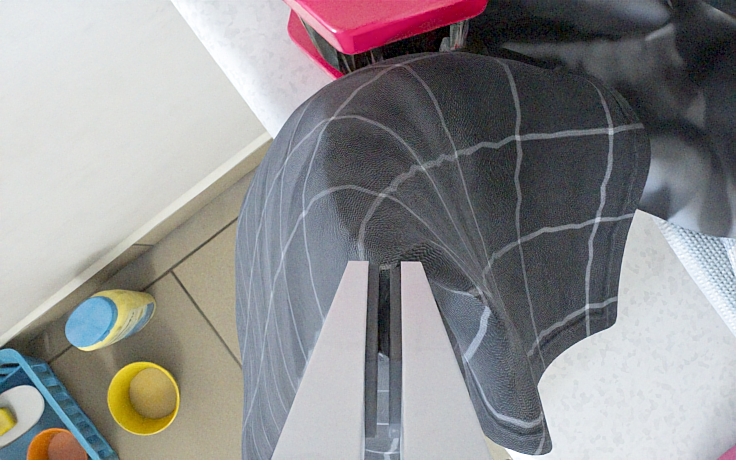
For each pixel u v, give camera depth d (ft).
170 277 4.516
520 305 1.140
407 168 0.907
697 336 1.497
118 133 2.902
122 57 2.407
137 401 4.493
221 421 4.483
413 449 0.532
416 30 1.070
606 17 1.163
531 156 1.128
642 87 1.218
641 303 1.502
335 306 0.651
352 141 0.918
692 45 1.228
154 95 2.820
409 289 0.670
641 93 1.214
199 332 4.501
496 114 1.092
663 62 1.225
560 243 1.195
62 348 4.528
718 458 1.458
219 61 1.566
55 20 1.986
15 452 4.511
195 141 3.569
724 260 1.234
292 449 0.531
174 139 3.362
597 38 1.227
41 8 1.899
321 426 0.548
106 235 3.913
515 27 1.203
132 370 4.406
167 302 4.513
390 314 0.650
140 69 2.562
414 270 0.691
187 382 4.496
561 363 1.505
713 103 1.190
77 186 3.085
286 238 0.991
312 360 0.600
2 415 4.345
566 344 1.227
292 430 0.545
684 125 1.179
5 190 2.667
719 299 1.238
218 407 4.486
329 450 0.531
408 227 0.797
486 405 0.818
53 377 4.442
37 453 4.403
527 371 0.825
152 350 4.508
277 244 1.050
